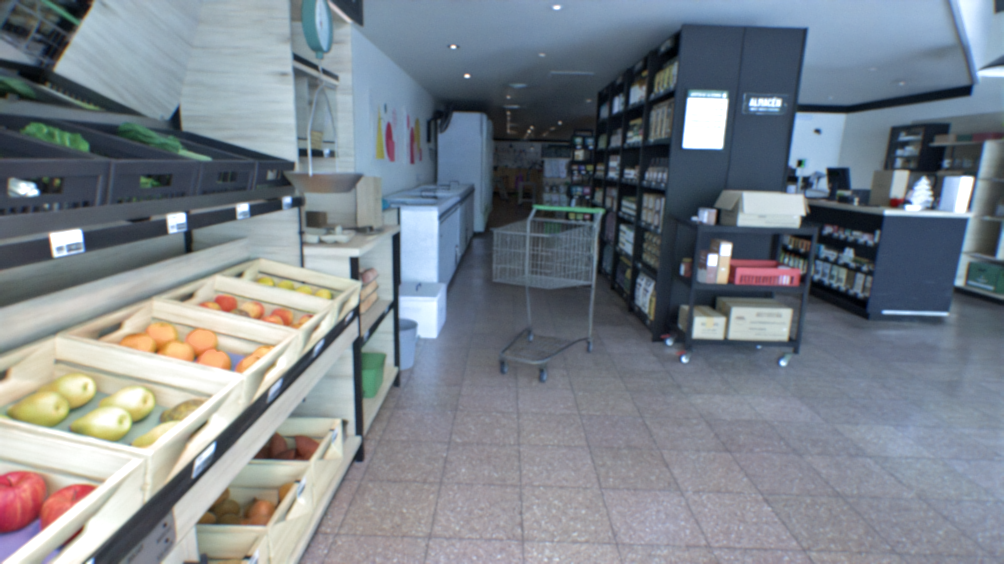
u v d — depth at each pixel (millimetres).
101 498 733
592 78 6415
